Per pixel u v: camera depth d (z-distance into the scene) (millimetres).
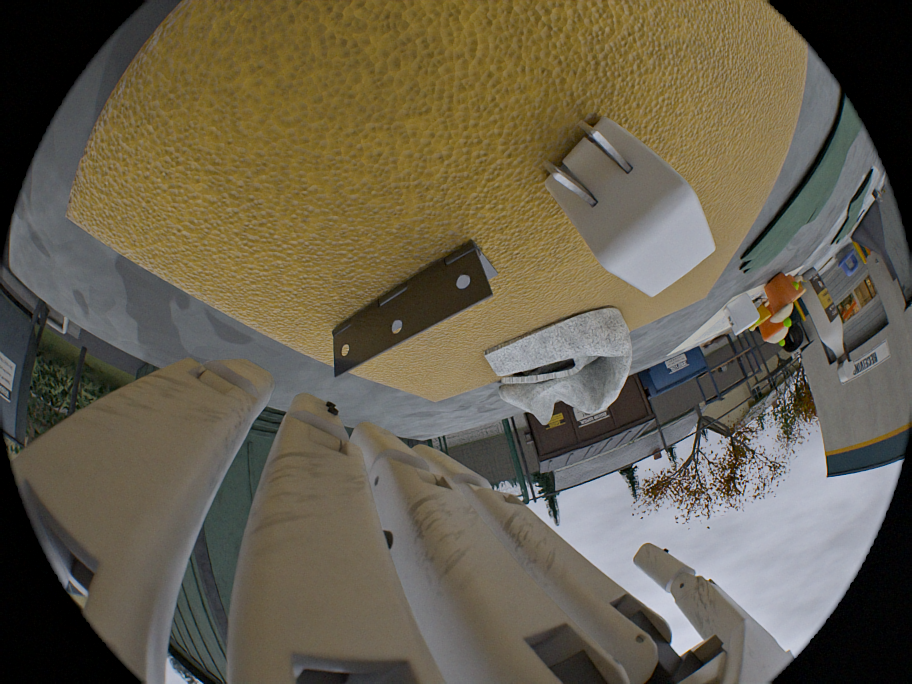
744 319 231
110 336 67
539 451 3684
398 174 66
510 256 108
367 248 87
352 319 115
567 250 111
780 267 192
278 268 82
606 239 56
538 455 3666
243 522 866
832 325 191
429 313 93
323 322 117
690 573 53
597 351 167
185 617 426
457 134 59
